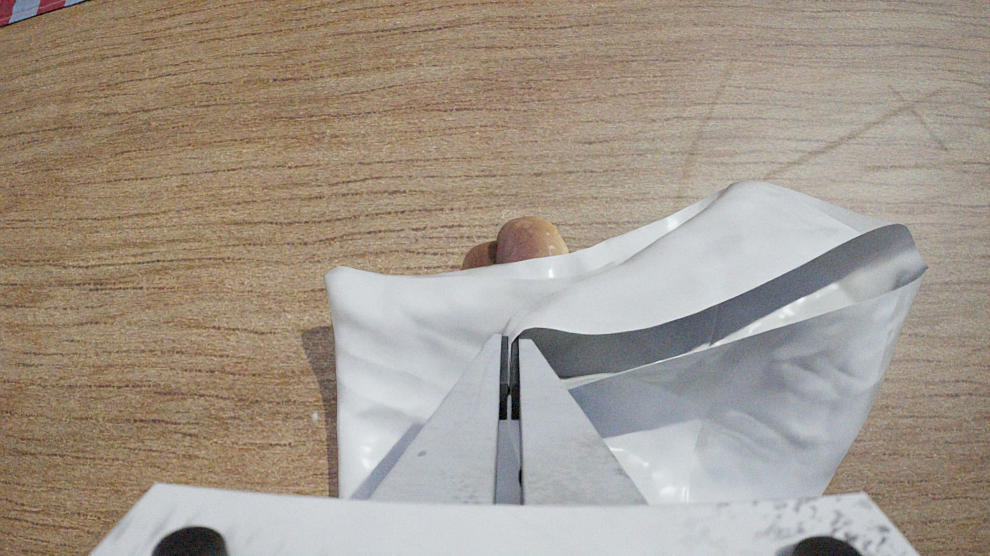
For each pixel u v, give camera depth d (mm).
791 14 293
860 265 242
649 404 205
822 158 266
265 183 269
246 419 236
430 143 273
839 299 242
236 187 269
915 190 260
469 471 97
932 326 240
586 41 289
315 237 260
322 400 238
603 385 206
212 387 240
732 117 274
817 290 245
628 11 294
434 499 88
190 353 245
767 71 282
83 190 272
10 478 228
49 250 262
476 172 267
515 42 289
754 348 166
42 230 266
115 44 300
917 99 276
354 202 265
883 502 218
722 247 189
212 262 258
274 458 231
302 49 292
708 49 286
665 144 270
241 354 244
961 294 244
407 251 257
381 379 214
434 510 51
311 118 279
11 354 246
